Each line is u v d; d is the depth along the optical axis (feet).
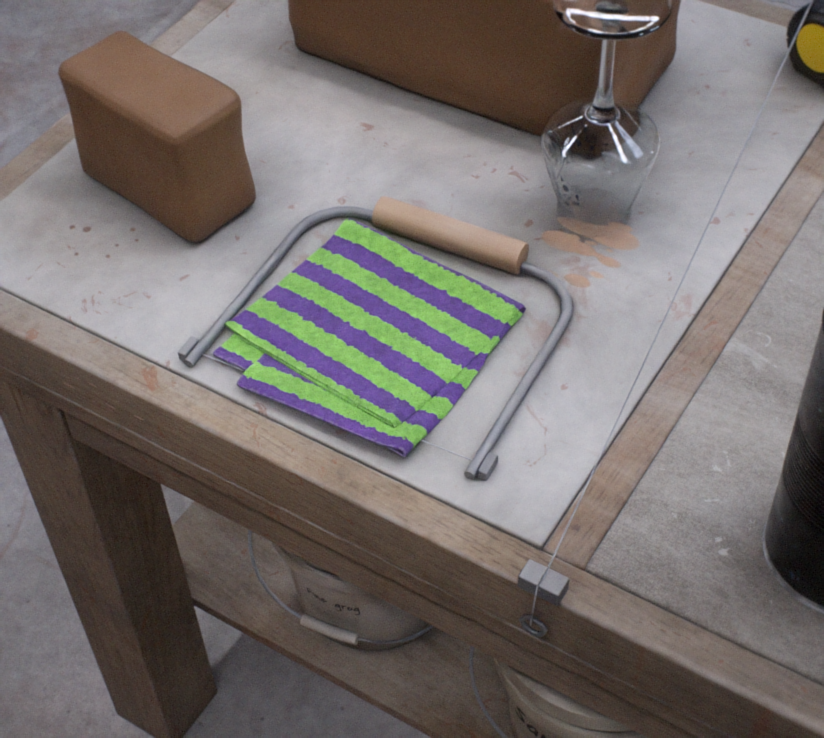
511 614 2.953
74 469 3.984
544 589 2.792
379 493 3.014
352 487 3.027
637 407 3.145
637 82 3.702
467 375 3.197
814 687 2.674
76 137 3.611
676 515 2.939
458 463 3.051
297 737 5.281
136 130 3.348
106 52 3.487
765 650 2.723
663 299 3.350
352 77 3.965
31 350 3.377
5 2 8.555
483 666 4.711
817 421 2.474
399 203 3.491
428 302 3.341
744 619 2.769
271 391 3.168
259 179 3.693
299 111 3.874
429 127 3.806
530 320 3.322
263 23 4.153
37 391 3.517
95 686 5.455
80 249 3.543
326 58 3.990
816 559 2.674
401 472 3.040
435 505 2.987
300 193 3.650
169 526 4.564
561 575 2.810
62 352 3.321
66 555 4.492
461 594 3.014
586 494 2.991
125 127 3.378
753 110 3.801
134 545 4.415
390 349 3.247
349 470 3.058
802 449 2.564
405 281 3.390
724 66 3.932
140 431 3.346
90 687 5.453
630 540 2.902
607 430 3.095
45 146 3.827
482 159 3.711
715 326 3.295
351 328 3.295
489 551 2.905
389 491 3.016
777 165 3.650
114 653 4.887
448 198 3.615
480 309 3.311
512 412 3.113
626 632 2.768
